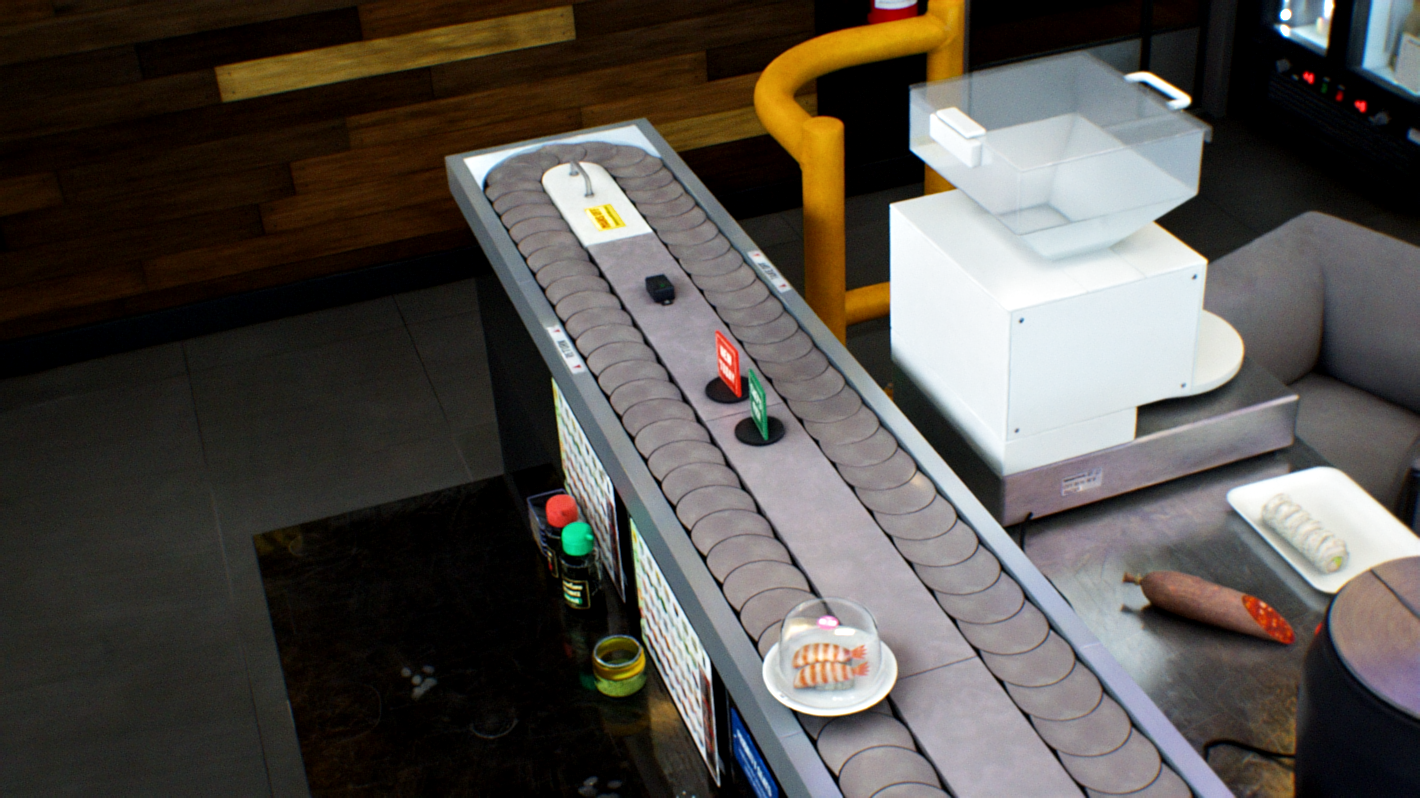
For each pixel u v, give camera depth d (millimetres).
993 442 2442
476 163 3251
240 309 4931
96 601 3913
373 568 2750
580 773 2335
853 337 4711
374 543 2807
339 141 4808
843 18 5145
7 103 4454
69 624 3847
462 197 3189
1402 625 1873
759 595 2117
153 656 3736
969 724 1899
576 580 2570
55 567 4032
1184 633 2299
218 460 4376
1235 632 2295
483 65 4841
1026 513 2493
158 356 4848
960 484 2283
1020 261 2412
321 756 2393
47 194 4604
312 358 4786
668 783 2309
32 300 4732
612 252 2908
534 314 2748
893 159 5429
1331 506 2509
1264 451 2609
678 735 2386
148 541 4098
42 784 3422
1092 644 1999
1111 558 2443
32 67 4432
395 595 2688
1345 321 3460
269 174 4780
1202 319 2712
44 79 4456
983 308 2370
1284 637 2266
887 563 2149
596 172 3184
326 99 4735
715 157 5232
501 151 3291
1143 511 2532
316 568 2759
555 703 2456
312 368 4739
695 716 2331
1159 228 2471
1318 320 3494
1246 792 2052
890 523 2226
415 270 5057
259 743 3485
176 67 4560
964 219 2531
